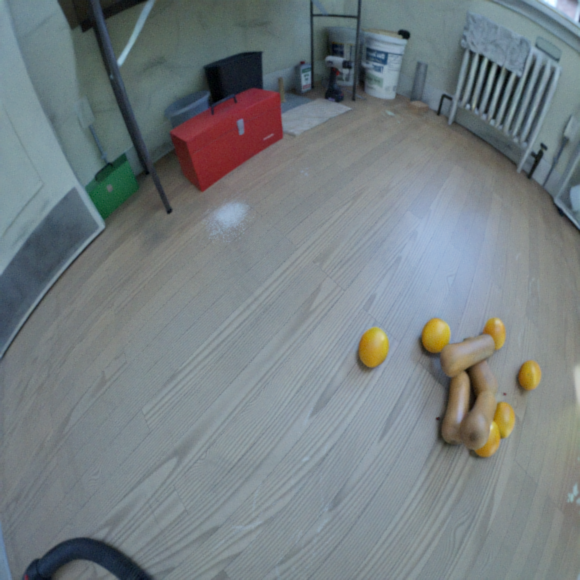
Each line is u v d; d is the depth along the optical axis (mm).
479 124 1060
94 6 211
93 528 243
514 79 717
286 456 367
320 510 316
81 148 640
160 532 277
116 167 731
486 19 579
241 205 717
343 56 1288
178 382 436
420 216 666
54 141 405
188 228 680
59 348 464
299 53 1285
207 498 323
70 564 170
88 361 450
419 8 901
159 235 677
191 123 717
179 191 801
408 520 289
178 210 736
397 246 603
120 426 376
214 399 421
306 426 393
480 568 202
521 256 576
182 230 678
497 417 316
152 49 673
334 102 1199
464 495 290
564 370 357
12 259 393
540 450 283
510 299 495
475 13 668
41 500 223
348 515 308
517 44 526
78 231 628
